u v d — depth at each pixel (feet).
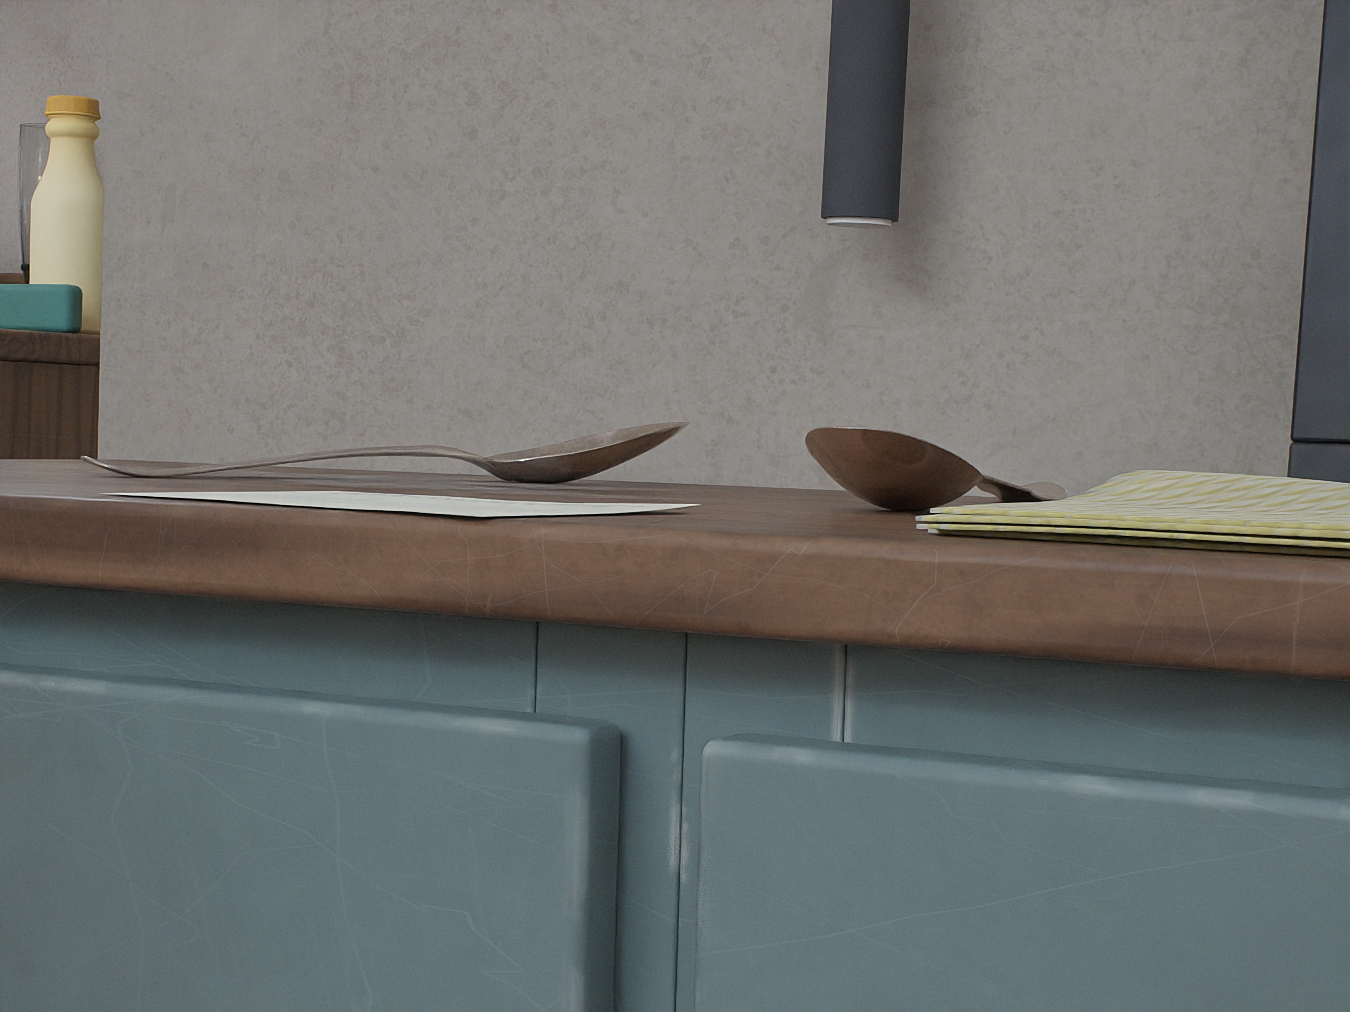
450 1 3.047
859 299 2.800
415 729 1.736
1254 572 1.453
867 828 1.577
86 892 1.879
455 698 1.798
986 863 1.540
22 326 6.269
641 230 2.928
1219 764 1.537
